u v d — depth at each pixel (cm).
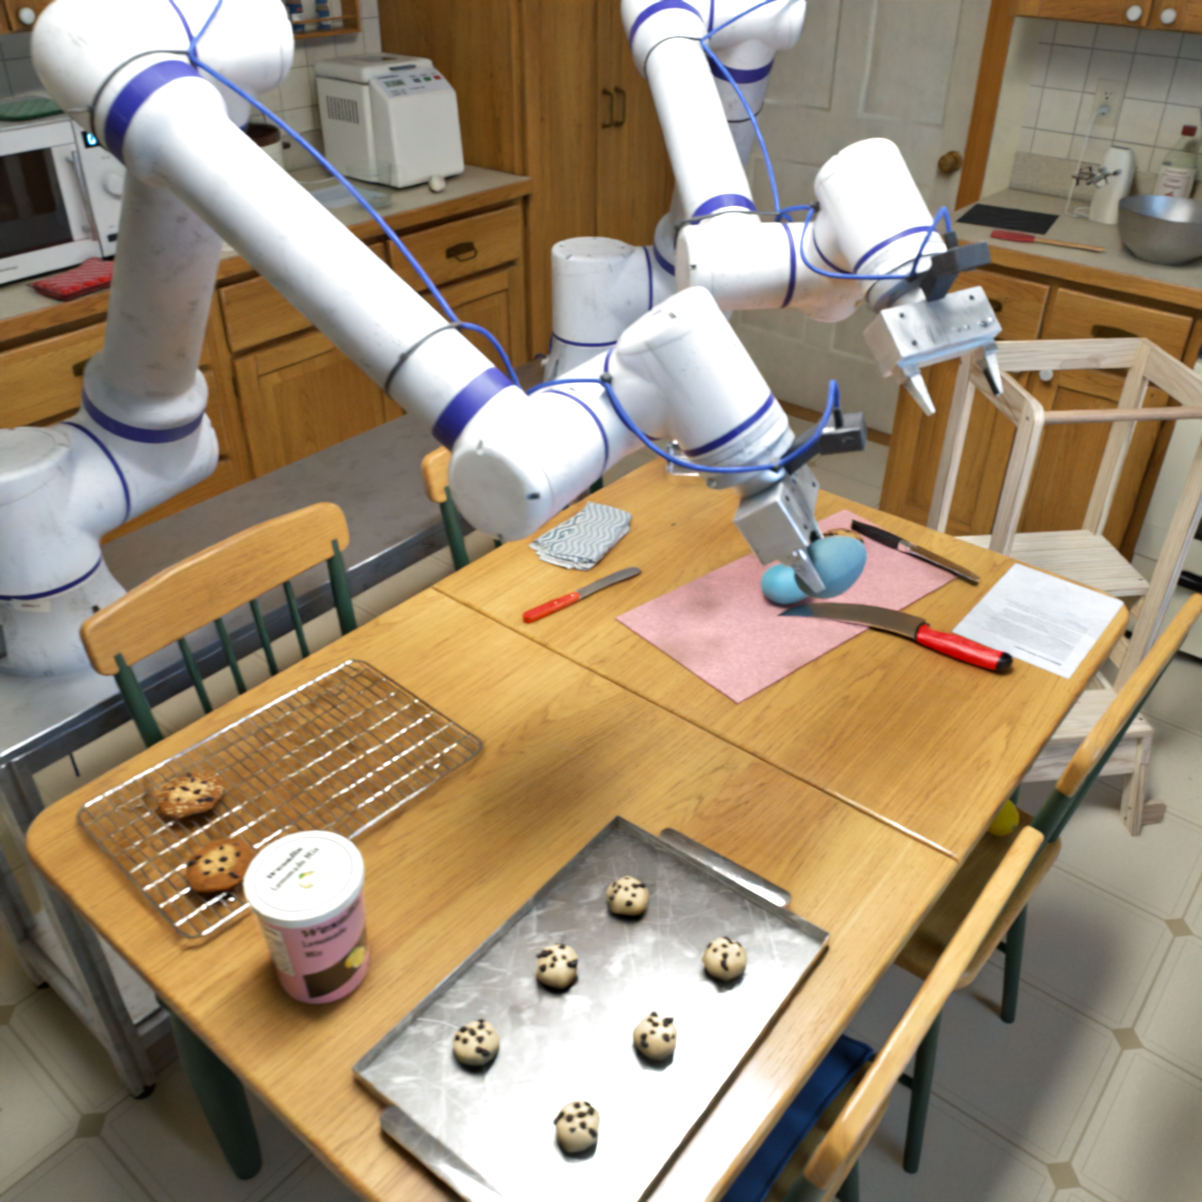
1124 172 264.8
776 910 108.5
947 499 217.4
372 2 313.4
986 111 298.3
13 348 212.9
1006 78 292.4
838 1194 141.4
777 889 109.6
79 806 120.9
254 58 108.7
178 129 94.7
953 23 303.6
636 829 117.1
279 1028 97.8
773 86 346.9
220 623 139.3
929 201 330.8
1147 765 214.8
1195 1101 170.4
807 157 349.9
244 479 270.5
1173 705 254.3
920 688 140.0
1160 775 234.2
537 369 229.0
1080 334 250.8
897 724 134.1
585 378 99.0
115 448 140.1
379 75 282.2
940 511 219.0
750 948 105.6
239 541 138.4
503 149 308.6
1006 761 128.5
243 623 150.8
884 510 310.2
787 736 132.1
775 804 122.3
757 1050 96.4
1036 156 294.4
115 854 115.0
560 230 330.3
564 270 203.7
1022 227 267.5
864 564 106.3
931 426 286.8
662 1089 93.1
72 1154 161.9
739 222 126.4
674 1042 94.6
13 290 221.6
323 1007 99.7
